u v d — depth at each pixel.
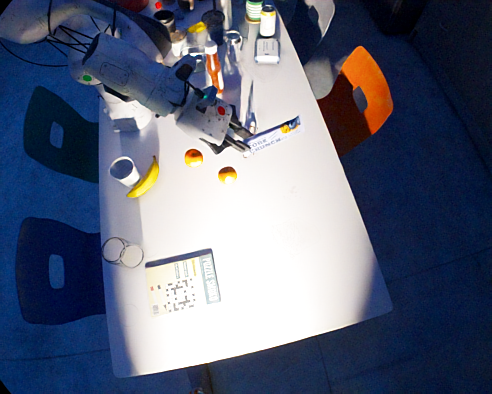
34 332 1.383
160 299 0.778
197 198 0.895
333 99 1.324
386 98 1.004
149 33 0.498
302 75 1.082
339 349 1.380
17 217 1.627
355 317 0.767
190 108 0.519
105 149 0.961
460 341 1.376
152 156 0.950
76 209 1.649
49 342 1.368
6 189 1.697
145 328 0.754
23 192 1.689
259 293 0.791
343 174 0.927
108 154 0.954
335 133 1.313
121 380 1.316
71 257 0.979
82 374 1.317
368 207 1.658
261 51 1.095
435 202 1.671
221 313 0.771
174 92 0.483
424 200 1.675
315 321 0.764
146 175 0.889
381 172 1.743
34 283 0.794
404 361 1.351
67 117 1.169
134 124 0.963
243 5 1.245
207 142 0.563
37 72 2.080
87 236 1.078
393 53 2.132
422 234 1.598
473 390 1.271
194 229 0.858
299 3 1.434
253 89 1.055
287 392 1.307
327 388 1.312
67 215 1.635
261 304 0.780
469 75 1.675
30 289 0.771
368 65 1.074
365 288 0.795
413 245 1.574
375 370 1.339
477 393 1.261
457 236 1.591
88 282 1.019
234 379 1.330
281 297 0.787
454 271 1.516
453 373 1.316
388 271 1.522
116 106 0.872
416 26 2.024
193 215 0.874
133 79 0.449
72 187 1.702
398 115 1.905
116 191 0.903
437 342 1.380
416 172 1.745
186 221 0.867
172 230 0.857
